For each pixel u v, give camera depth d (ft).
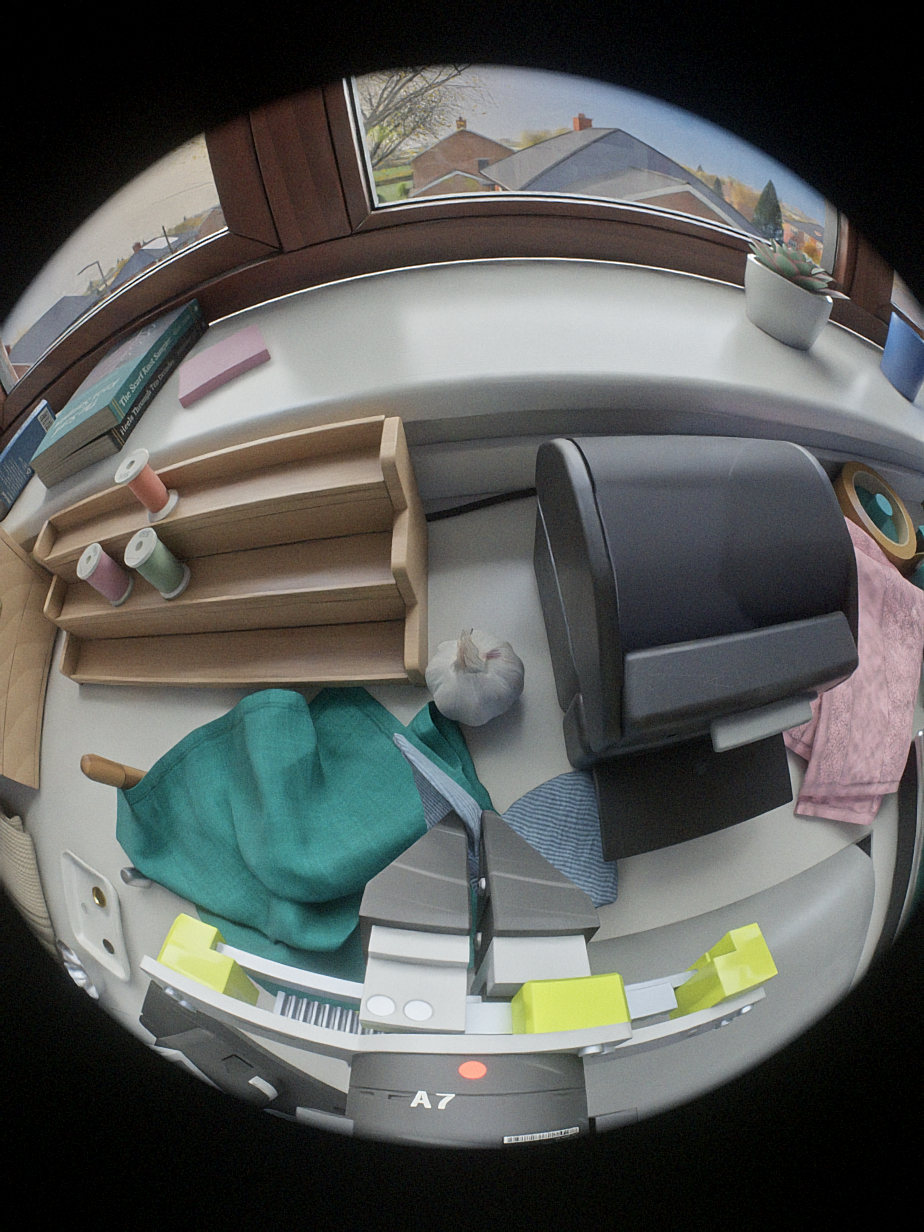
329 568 0.789
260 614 0.819
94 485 0.784
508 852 0.380
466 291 0.946
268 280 1.036
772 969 0.189
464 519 1.018
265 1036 0.182
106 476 0.779
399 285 1.013
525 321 0.837
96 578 0.710
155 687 0.883
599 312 0.855
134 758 0.799
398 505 0.752
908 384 0.716
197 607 0.781
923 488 0.881
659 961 0.478
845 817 0.575
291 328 0.950
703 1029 0.189
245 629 0.878
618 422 0.907
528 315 0.852
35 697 0.825
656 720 0.426
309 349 0.865
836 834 0.585
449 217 0.940
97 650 0.895
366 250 1.010
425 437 0.935
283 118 0.412
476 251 1.050
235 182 0.640
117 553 0.784
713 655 0.448
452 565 0.963
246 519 0.748
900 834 0.492
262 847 0.592
